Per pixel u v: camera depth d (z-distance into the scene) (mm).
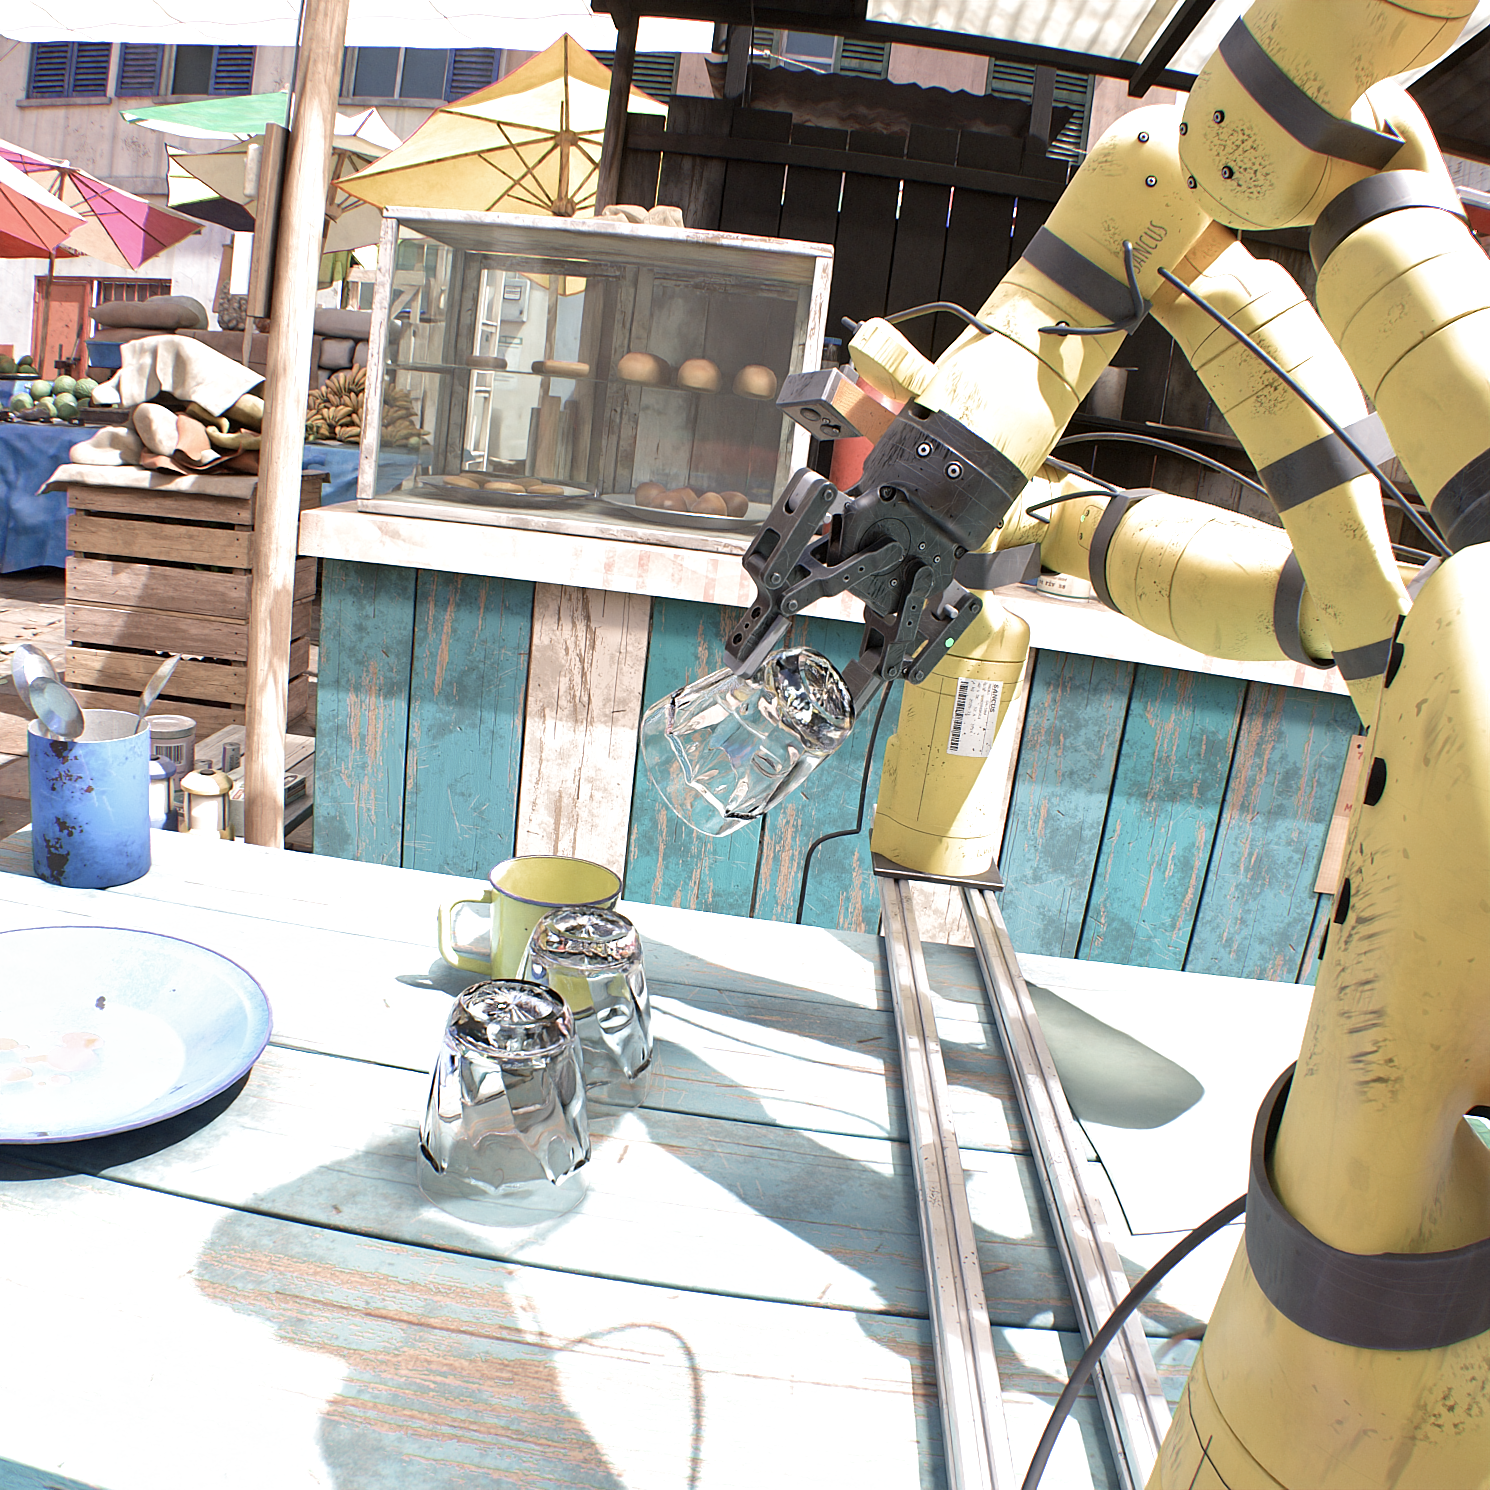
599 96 5190
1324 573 615
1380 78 409
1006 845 1803
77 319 10522
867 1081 721
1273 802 1763
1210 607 748
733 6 3293
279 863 918
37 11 4473
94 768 802
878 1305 529
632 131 3443
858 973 865
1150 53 3067
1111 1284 525
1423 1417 172
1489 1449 168
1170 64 3241
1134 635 1681
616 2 3153
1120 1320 320
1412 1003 165
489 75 9786
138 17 4488
